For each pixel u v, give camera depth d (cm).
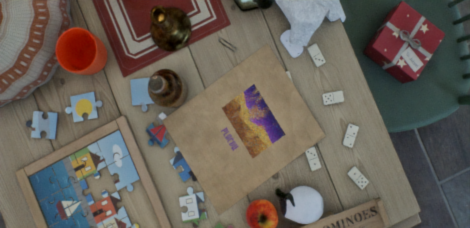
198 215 107.1
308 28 101.3
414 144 184.2
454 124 184.6
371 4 142.0
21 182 107.0
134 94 108.9
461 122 184.6
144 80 109.1
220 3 110.6
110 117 109.2
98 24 110.6
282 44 110.1
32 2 96.7
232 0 110.8
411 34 130.1
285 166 108.3
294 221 107.5
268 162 108.3
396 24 130.4
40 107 109.4
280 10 110.6
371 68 140.9
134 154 107.3
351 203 107.8
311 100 109.3
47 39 100.5
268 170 108.1
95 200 107.5
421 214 182.5
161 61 110.0
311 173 108.2
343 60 109.9
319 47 110.1
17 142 108.9
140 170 107.1
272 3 103.9
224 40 110.1
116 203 107.4
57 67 109.9
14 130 109.0
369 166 108.3
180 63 109.9
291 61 109.9
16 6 94.2
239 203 107.8
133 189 107.5
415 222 110.9
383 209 102.5
